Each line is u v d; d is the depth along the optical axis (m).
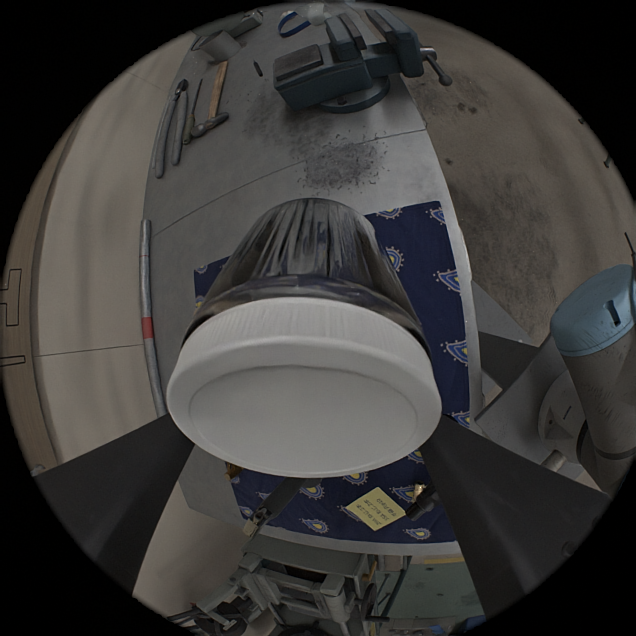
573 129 0.693
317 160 0.373
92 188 0.388
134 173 0.506
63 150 0.261
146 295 0.516
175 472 0.059
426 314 0.335
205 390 0.051
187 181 0.482
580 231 0.815
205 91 0.473
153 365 0.516
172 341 0.509
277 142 0.399
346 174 0.353
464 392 0.321
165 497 0.051
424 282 0.333
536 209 0.900
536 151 0.846
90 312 0.413
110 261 0.465
